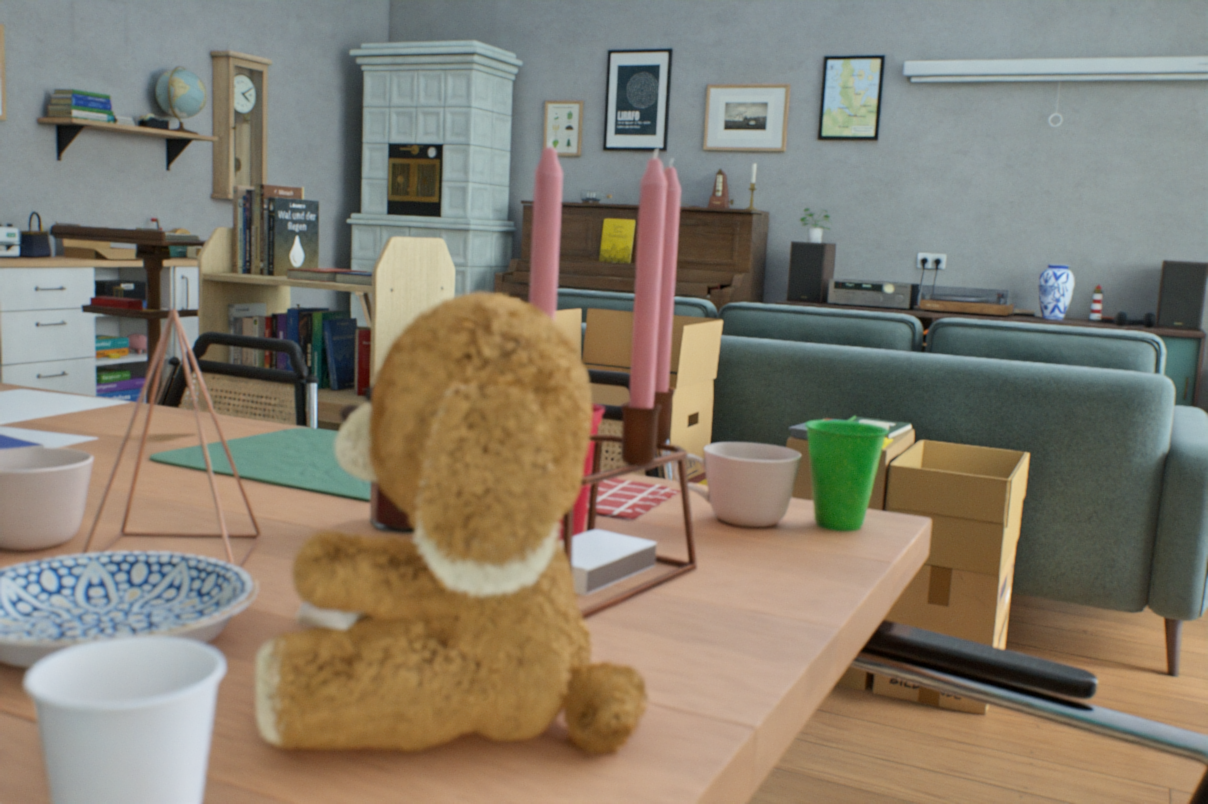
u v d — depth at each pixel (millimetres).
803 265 6305
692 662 792
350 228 7541
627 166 7060
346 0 7256
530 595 646
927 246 6353
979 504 2548
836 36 6434
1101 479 2886
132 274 5798
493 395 588
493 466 576
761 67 6635
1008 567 2757
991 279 6229
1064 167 6011
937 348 3199
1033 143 6062
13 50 5210
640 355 898
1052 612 3387
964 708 2621
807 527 1185
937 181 6291
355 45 7384
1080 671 991
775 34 6579
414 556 630
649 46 6911
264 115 6524
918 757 2375
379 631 632
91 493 1175
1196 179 5759
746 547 1096
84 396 1775
